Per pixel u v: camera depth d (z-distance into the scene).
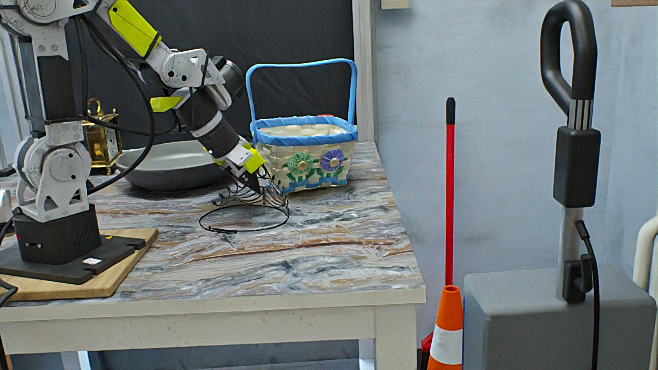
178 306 0.662
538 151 1.665
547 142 1.658
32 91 0.705
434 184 1.681
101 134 1.208
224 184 1.116
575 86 0.745
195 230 0.876
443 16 1.545
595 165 0.759
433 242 1.735
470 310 0.905
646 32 1.464
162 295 0.671
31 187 0.752
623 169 1.613
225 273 0.720
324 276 0.697
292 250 0.780
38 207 0.695
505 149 1.659
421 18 1.544
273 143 0.953
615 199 1.666
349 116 1.067
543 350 0.840
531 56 1.585
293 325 0.680
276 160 0.969
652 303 0.825
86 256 0.740
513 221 1.725
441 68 1.585
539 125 1.642
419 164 1.662
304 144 0.961
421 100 1.608
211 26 1.395
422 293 0.656
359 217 0.893
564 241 0.808
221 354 1.927
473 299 0.883
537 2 1.544
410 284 0.664
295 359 1.943
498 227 1.729
